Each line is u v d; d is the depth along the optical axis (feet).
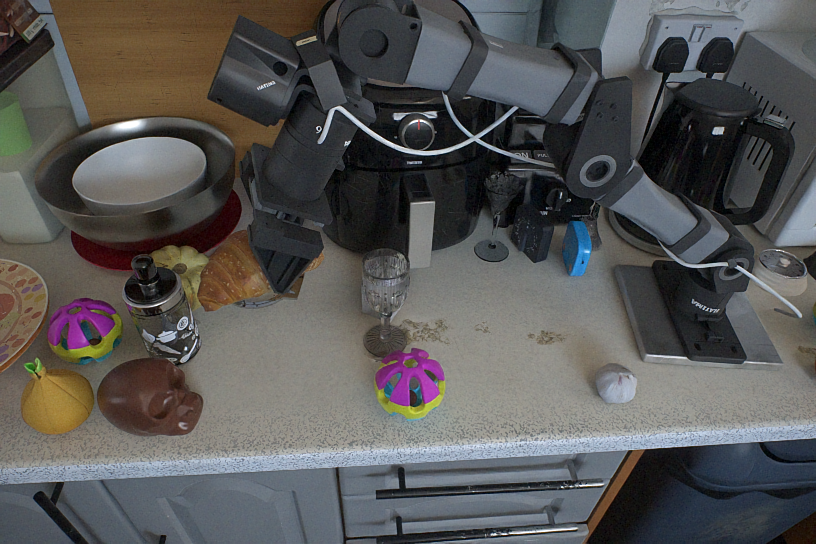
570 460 2.433
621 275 2.713
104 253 2.732
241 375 2.269
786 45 2.916
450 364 2.344
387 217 2.600
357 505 2.588
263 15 2.771
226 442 2.043
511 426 2.131
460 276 2.753
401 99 2.285
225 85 1.472
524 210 2.791
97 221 2.388
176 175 3.058
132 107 3.010
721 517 3.430
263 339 2.414
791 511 3.460
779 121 2.409
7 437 2.027
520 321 2.540
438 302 2.615
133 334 2.412
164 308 2.066
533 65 1.558
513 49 1.604
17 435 2.035
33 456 1.976
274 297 2.575
